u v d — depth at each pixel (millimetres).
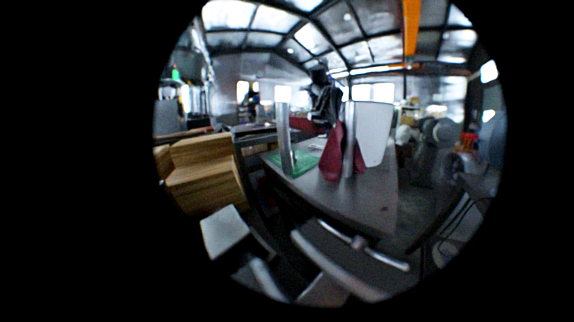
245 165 525
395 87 7558
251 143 517
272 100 9294
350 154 299
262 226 191
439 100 5422
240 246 72
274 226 653
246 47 5562
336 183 290
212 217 86
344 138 300
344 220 179
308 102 13299
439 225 272
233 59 5377
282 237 567
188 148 158
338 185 281
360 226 157
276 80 9155
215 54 4042
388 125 347
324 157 340
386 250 449
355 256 65
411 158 2048
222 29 2648
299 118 1584
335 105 313
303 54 8864
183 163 141
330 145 326
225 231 77
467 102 3903
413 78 6416
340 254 69
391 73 7129
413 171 1339
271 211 682
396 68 6665
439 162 1666
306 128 1590
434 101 5707
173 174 93
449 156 1081
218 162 208
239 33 3783
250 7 2337
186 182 99
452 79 4368
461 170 838
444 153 2101
